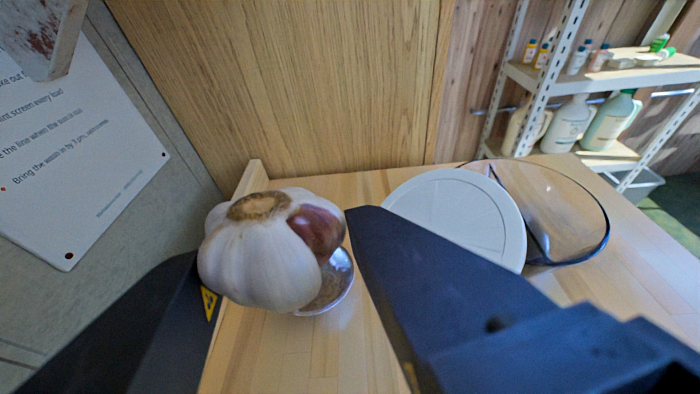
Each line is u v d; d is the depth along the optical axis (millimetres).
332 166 504
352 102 418
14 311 217
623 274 303
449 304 60
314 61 374
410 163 507
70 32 222
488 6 991
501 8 997
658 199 1522
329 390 245
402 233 88
